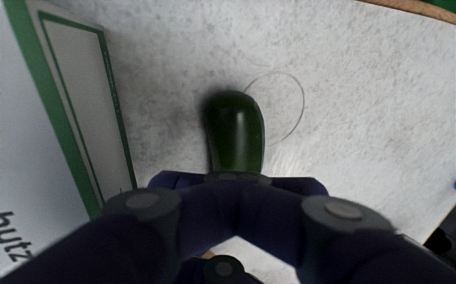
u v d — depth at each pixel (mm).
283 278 361
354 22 170
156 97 148
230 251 269
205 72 151
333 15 161
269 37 153
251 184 68
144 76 139
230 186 67
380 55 195
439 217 469
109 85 118
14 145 62
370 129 243
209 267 86
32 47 53
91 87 87
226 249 264
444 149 323
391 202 354
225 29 141
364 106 221
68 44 69
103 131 97
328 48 174
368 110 226
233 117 123
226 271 84
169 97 151
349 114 219
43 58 54
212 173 81
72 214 79
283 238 52
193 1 128
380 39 186
